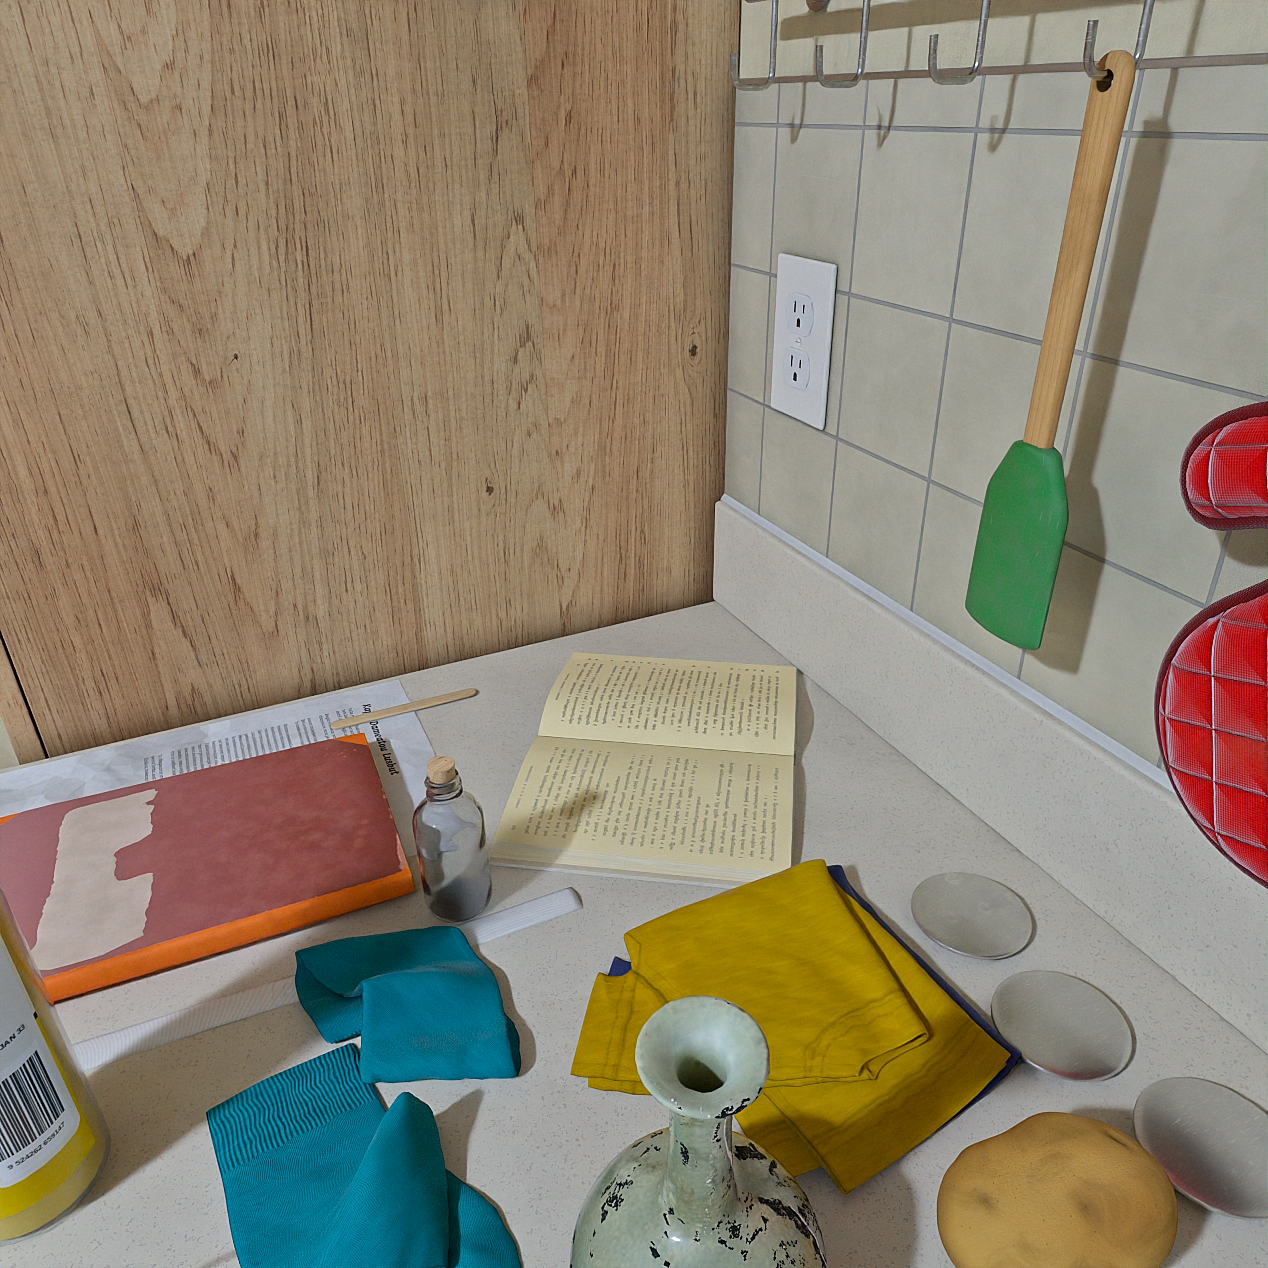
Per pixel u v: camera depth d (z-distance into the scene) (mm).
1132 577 498
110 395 640
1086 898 562
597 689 746
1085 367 496
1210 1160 424
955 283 564
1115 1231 359
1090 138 406
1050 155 487
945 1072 461
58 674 702
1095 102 400
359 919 565
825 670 764
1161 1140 432
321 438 711
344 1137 443
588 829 618
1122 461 488
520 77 664
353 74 621
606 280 752
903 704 681
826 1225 408
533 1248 402
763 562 815
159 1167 435
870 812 643
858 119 608
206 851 590
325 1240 391
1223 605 400
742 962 511
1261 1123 438
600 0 665
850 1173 420
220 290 641
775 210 709
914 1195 419
